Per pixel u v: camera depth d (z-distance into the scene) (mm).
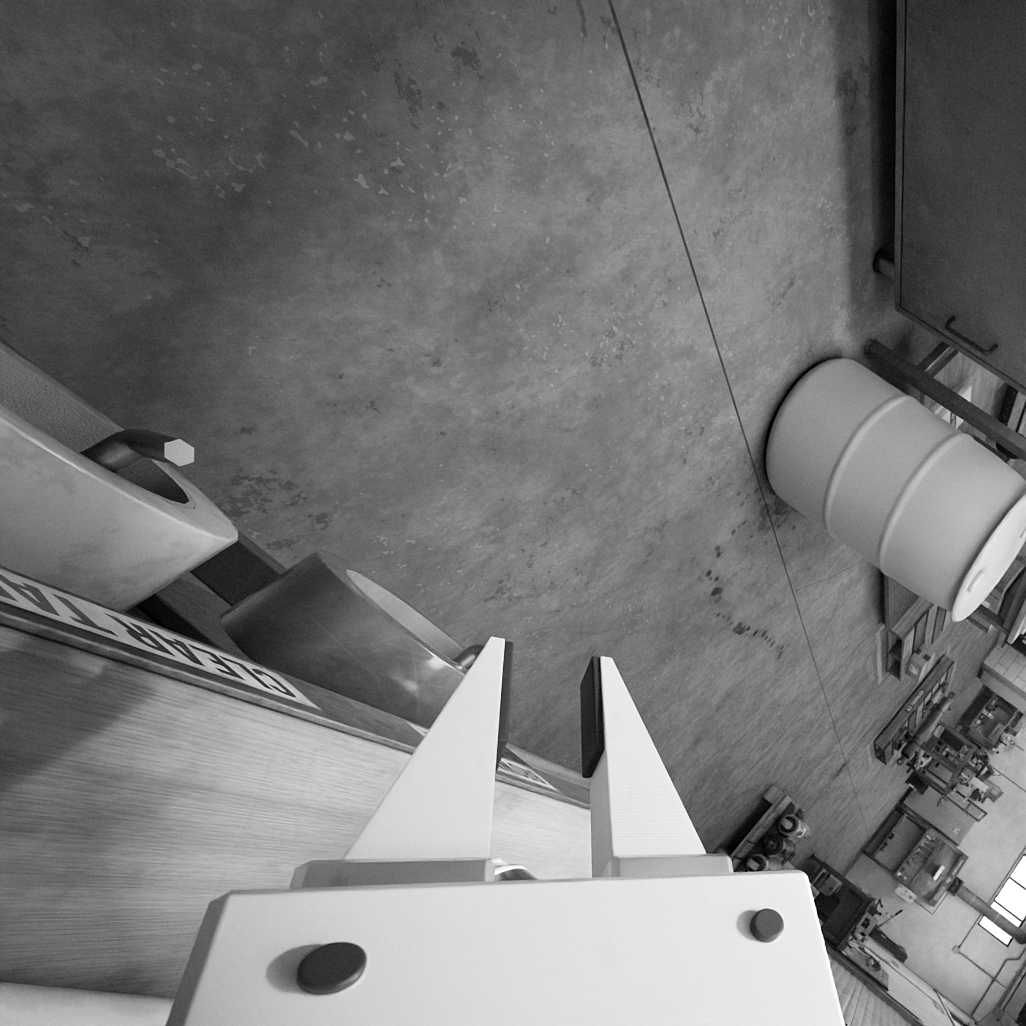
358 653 285
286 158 718
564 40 864
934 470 1658
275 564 519
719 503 1782
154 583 200
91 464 173
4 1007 164
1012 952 12628
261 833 213
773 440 1746
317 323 826
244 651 272
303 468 909
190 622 656
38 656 141
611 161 1006
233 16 632
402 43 739
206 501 227
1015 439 1852
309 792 219
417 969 80
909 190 1435
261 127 689
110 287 669
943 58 1179
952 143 1293
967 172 1321
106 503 173
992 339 1622
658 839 138
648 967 96
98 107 600
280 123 699
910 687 6078
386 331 893
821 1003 109
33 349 652
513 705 1574
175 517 188
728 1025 98
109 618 164
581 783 1764
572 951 92
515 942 88
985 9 1080
